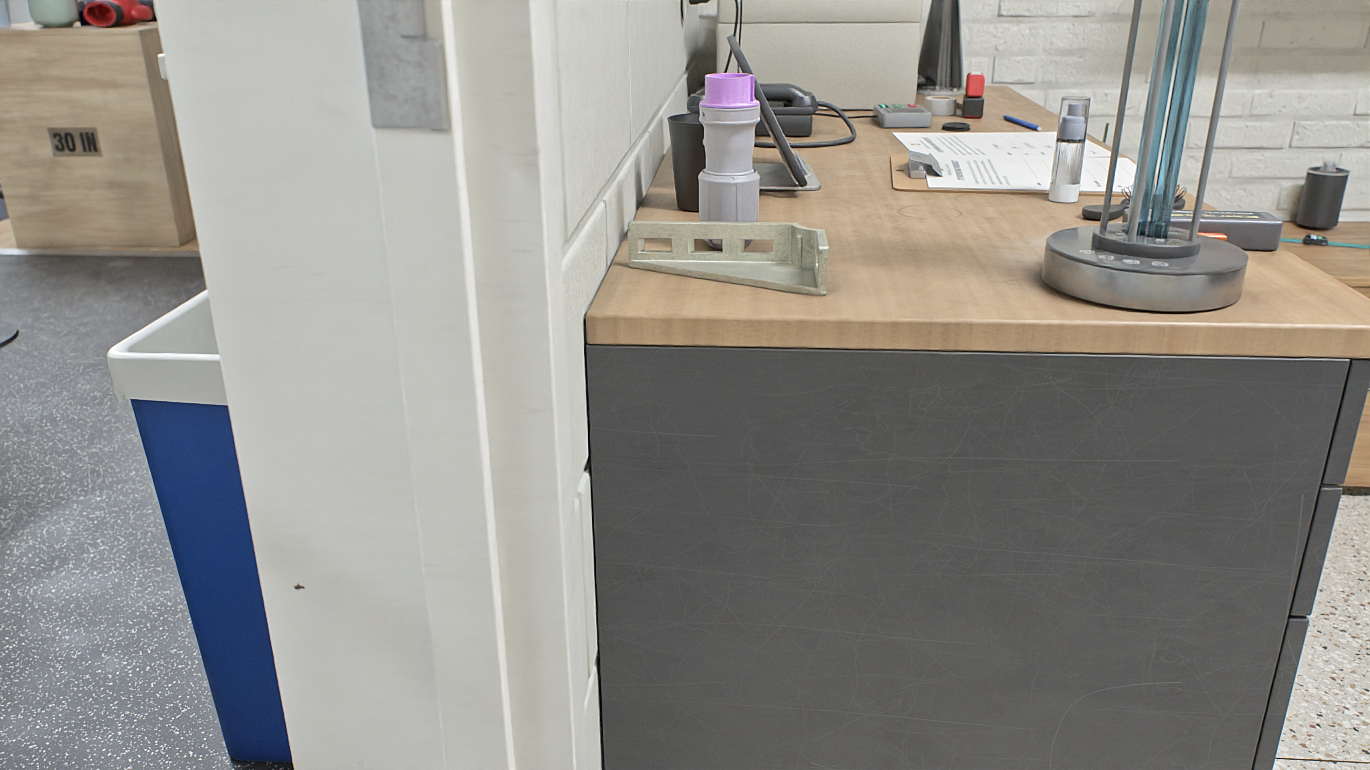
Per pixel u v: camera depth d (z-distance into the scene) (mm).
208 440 1266
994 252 1042
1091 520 915
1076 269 892
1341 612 1780
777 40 1901
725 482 928
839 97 1930
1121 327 850
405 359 688
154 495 2194
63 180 3912
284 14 627
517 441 721
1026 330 856
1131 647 960
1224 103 2271
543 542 750
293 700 819
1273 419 869
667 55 1602
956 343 865
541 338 692
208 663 1406
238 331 706
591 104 908
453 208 648
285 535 764
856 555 946
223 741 1511
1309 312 866
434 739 823
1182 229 934
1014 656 972
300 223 675
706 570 963
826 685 1000
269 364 714
